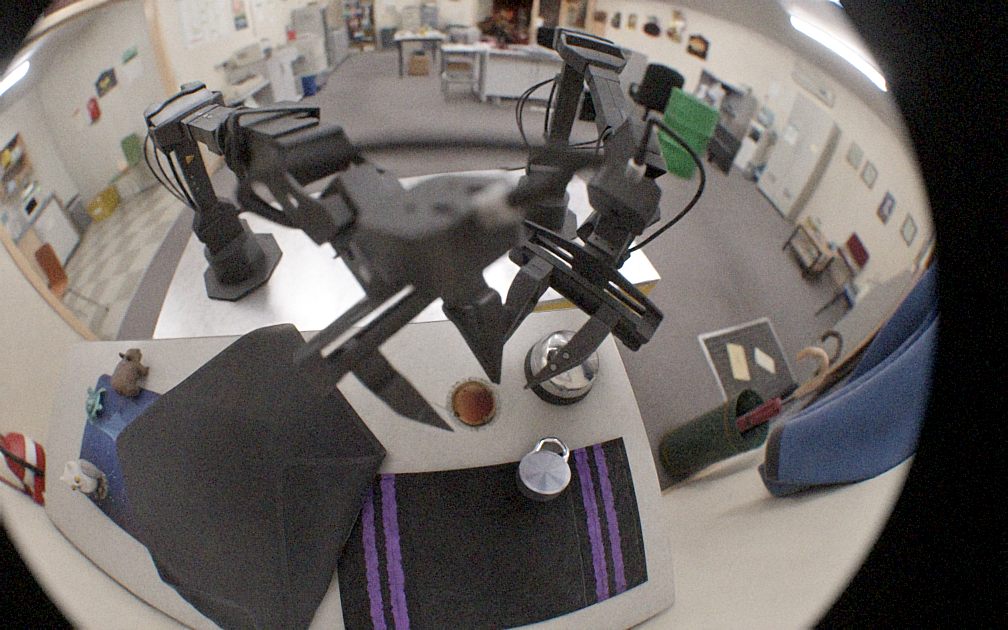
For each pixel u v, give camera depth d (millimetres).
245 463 251
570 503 239
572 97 443
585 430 287
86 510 141
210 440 260
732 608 78
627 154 251
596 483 248
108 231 2028
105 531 139
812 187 1841
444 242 87
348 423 291
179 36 1281
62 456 172
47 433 467
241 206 95
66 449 184
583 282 237
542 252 257
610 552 202
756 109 2509
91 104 1236
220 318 528
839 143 1061
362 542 217
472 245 94
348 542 216
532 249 260
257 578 176
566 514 232
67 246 1700
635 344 229
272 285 580
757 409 545
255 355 332
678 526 434
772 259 1822
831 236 1717
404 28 5865
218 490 227
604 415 296
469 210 89
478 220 92
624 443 275
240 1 1927
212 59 1921
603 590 176
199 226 454
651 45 4335
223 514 212
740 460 711
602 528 219
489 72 3102
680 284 1572
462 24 5786
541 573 197
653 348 1313
